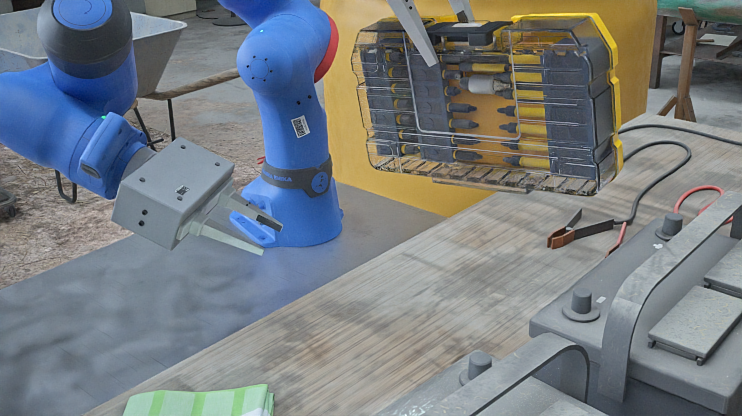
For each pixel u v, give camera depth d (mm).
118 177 939
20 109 932
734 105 4192
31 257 2945
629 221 1324
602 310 731
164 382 990
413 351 1030
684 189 1444
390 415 611
